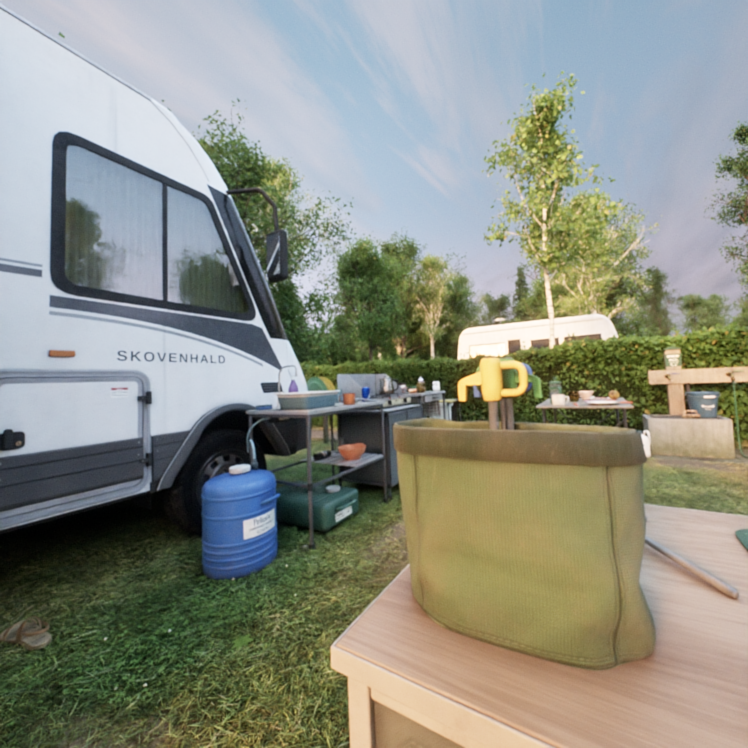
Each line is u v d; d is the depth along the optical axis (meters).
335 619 1.346
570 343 4.809
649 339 4.372
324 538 2.023
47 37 1.597
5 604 1.535
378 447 2.767
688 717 0.185
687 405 3.979
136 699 1.014
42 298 1.525
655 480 2.849
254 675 1.096
